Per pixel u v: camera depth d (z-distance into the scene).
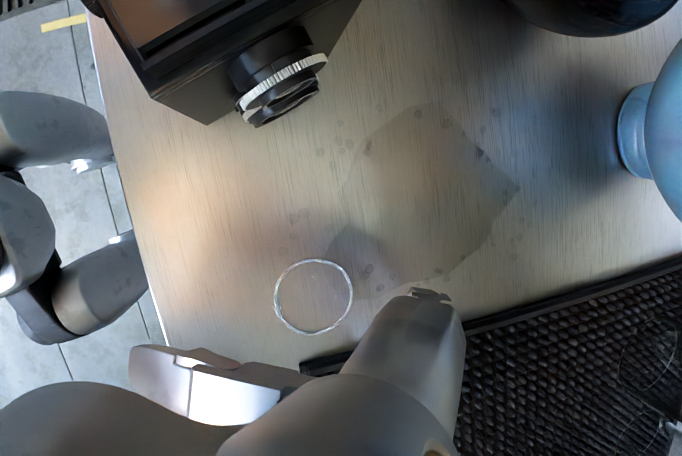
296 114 0.244
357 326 0.283
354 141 0.255
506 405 0.322
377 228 0.270
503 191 0.283
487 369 0.304
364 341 0.130
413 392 0.104
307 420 0.071
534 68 0.269
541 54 0.268
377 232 0.270
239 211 0.249
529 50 0.266
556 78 0.274
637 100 0.274
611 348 0.326
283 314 0.270
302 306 0.271
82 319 0.428
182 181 0.238
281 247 0.259
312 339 0.278
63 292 0.418
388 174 0.263
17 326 1.057
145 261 0.244
